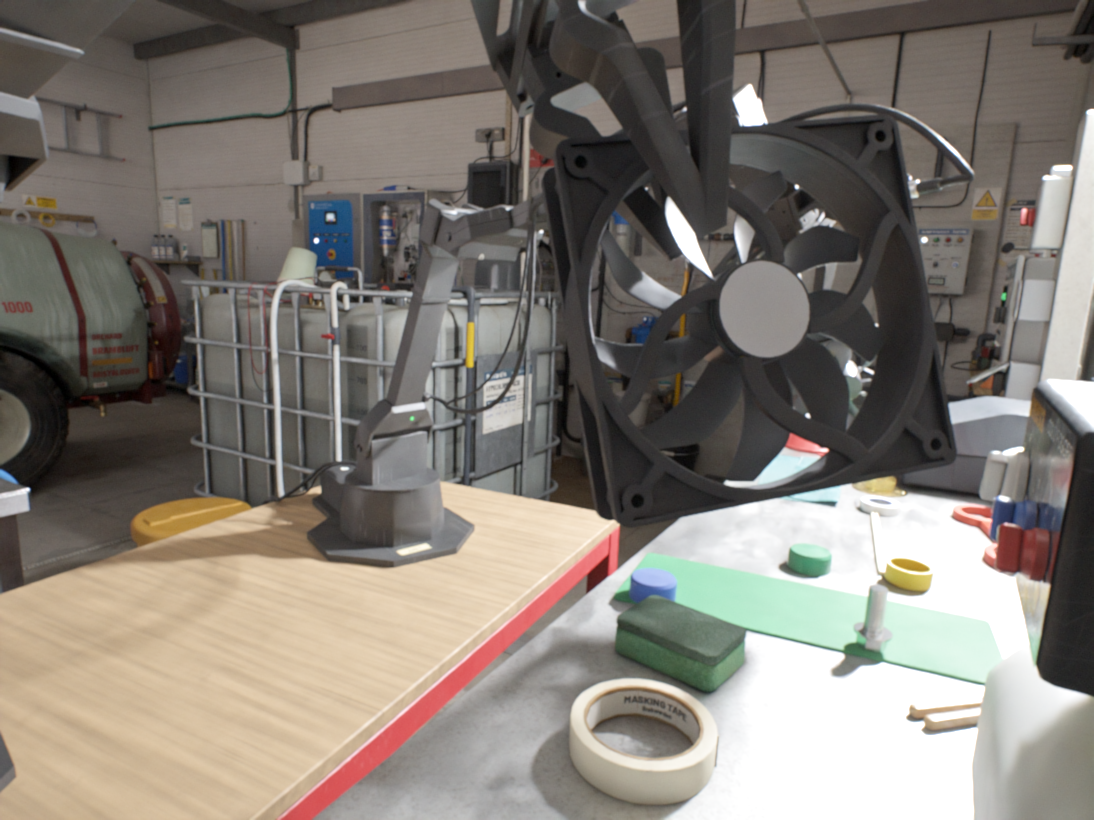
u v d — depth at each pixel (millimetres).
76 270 3689
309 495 1072
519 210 680
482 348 2315
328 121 5424
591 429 227
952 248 3279
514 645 2262
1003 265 3331
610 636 617
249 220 6068
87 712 535
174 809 443
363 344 2105
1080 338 1177
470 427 2199
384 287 2833
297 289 2164
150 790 458
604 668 565
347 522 882
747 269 218
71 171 6041
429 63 4859
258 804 449
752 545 847
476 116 4725
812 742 482
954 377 3467
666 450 3995
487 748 464
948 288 3311
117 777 468
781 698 533
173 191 6561
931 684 560
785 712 515
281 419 2353
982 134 3264
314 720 536
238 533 908
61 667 593
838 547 851
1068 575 246
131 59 6347
